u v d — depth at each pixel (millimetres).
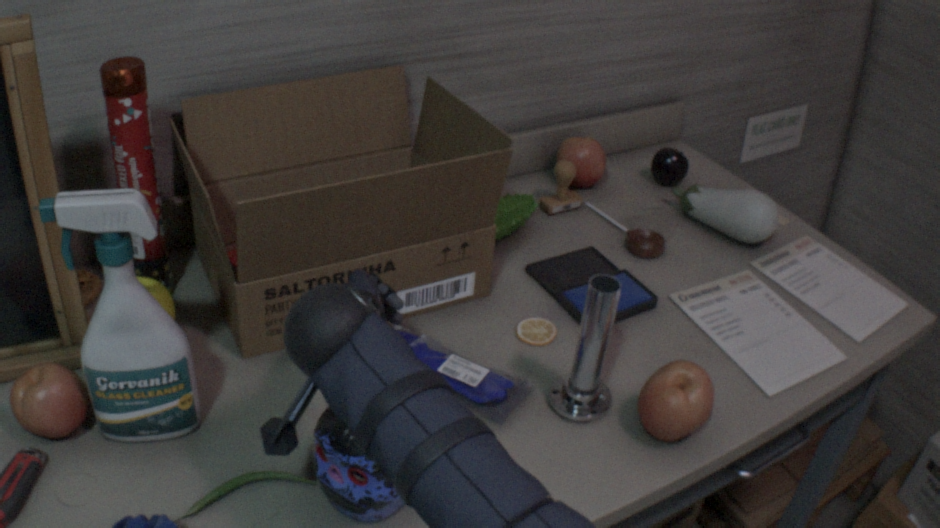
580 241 1061
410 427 485
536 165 1238
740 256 1004
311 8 1020
